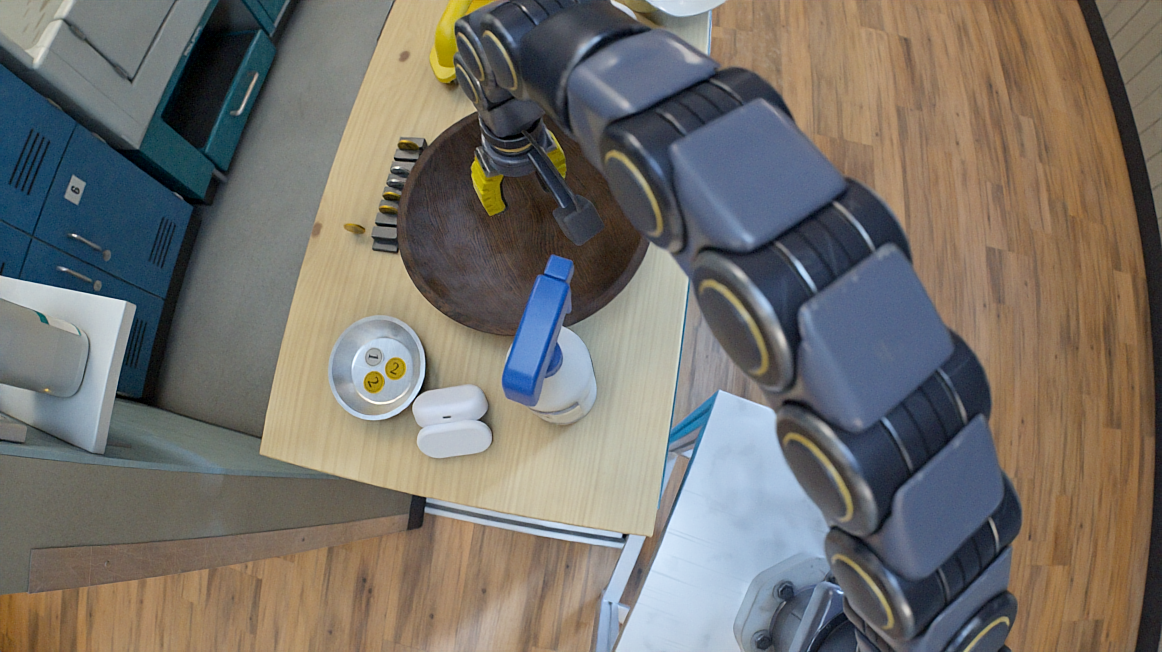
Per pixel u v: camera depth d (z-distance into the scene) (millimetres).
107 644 1417
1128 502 1274
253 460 845
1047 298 1453
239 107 1714
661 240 203
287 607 1425
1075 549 1268
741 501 652
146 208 1414
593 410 598
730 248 169
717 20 1754
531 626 1377
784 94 1670
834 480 164
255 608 1428
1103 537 1262
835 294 160
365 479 599
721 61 1713
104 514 447
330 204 679
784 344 161
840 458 158
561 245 628
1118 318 1411
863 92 1656
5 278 503
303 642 1398
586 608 1379
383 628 1398
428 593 1414
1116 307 1420
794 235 167
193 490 590
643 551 1402
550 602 1389
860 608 189
